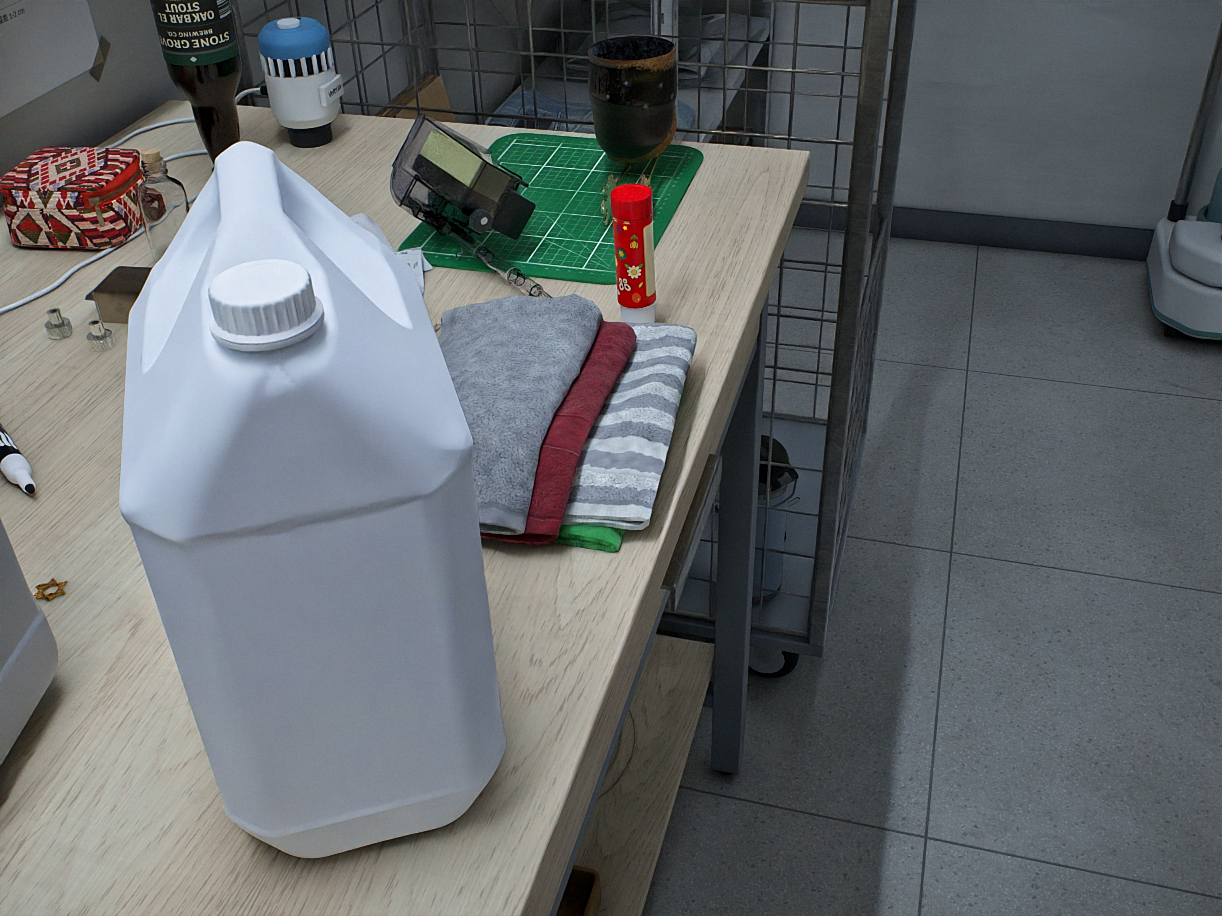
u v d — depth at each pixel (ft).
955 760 5.687
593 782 2.628
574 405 2.576
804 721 5.901
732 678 5.245
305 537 1.474
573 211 3.682
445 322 2.909
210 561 1.454
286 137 4.247
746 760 5.719
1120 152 9.195
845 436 4.926
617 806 4.647
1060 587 6.615
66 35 4.089
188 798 1.963
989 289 9.299
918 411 8.004
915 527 7.053
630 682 2.869
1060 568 6.742
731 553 4.837
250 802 1.721
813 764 5.690
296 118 4.057
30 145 4.003
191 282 1.739
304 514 1.450
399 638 1.609
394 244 3.552
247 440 1.371
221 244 1.507
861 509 7.199
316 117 4.071
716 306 3.209
